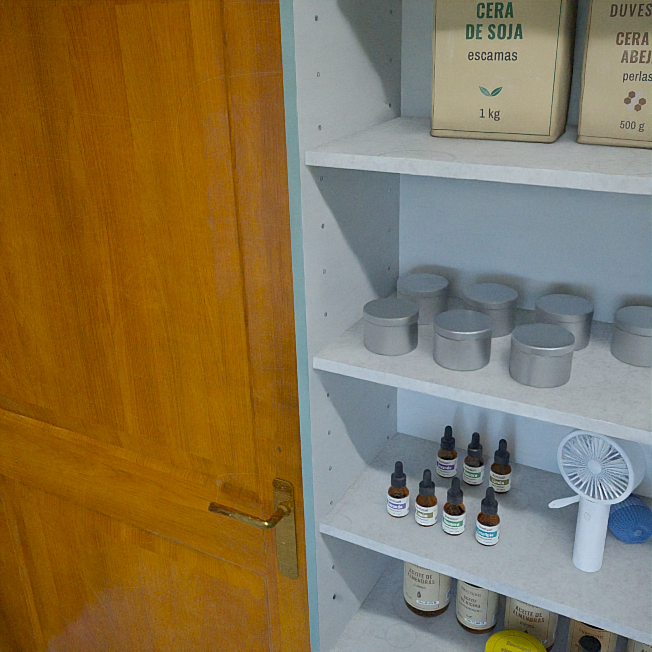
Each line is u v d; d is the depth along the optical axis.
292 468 1.262
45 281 1.406
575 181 0.784
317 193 0.976
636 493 1.198
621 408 0.890
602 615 0.968
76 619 1.810
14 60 1.238
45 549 1.762
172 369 1.323
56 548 1.736
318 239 1.000
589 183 0.778
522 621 1.228
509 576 1.037
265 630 1.477
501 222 1.144
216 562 1.473
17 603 1.920
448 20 0.918
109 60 1.141
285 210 1.079
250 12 0.992
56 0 1.151
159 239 1.225
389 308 1.044
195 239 1.187
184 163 1.143
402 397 1.353
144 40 1.096
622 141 0.884
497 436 1.285
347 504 1.193
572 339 0.937
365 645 1.291
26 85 1.245
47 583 1.815
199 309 1.239
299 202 0.946
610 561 1.058
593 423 0.873
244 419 1.289
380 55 1.066
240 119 1.061
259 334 1.190
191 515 1.442
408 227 1.224
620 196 1.047
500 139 0.945
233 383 1.267
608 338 1.067
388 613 1.356
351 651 1.280
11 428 1.639
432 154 0.883
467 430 1.311
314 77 0.921
